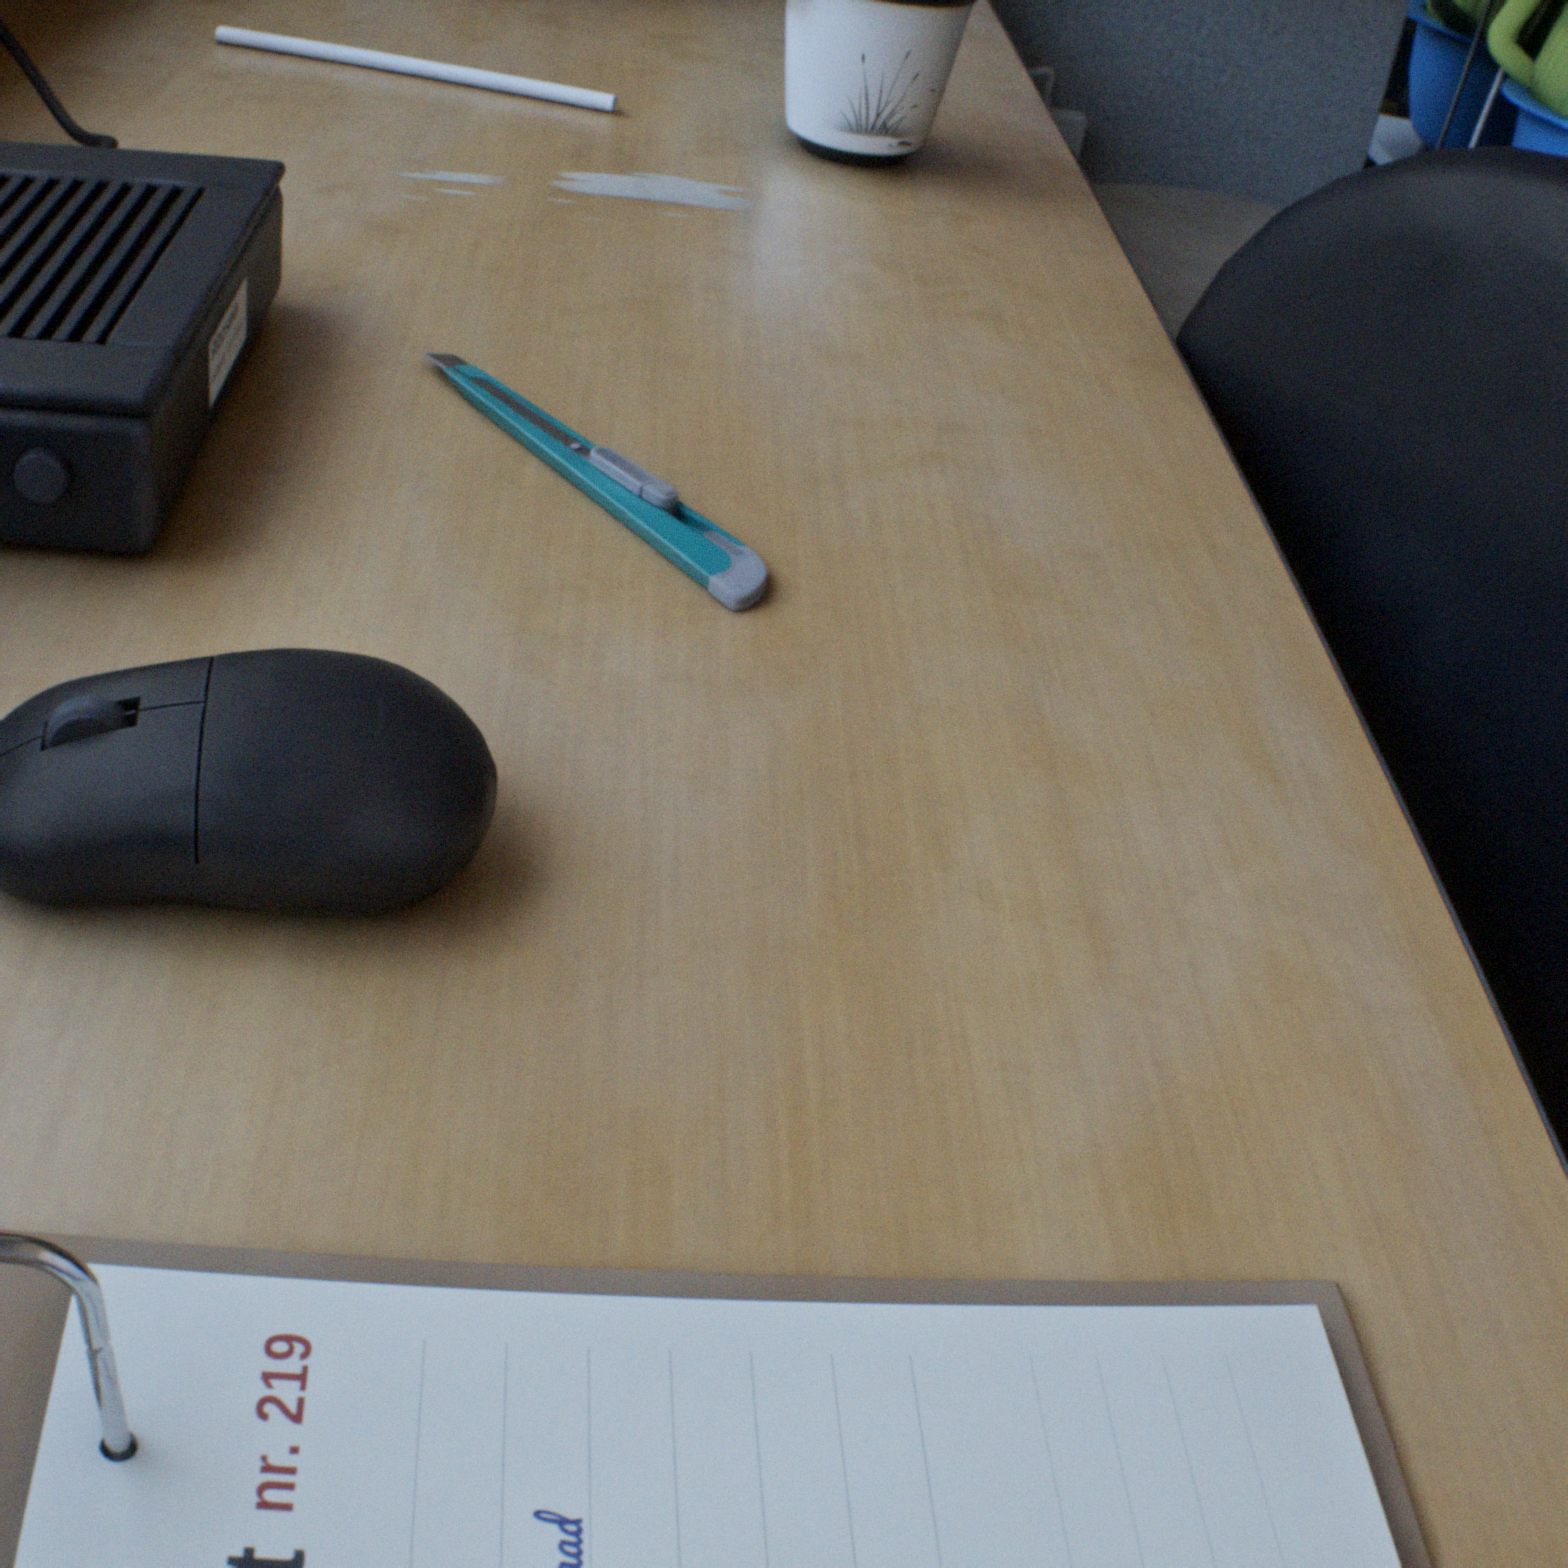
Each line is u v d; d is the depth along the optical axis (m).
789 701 0.464
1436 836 0.606
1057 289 0.722
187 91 0.776
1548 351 0.551
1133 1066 0.379
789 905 0.403
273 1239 0.311
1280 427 0.657
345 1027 0.354
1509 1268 0.347
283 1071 0.342
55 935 0.360
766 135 0.824
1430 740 0.605
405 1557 0.257
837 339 0.648
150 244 0.514
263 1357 0.281
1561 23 1.359
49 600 0.451
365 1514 0.262
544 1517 0.267
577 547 0.508
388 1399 0.279
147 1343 0.278
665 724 0.449
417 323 0.610
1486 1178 0.366
